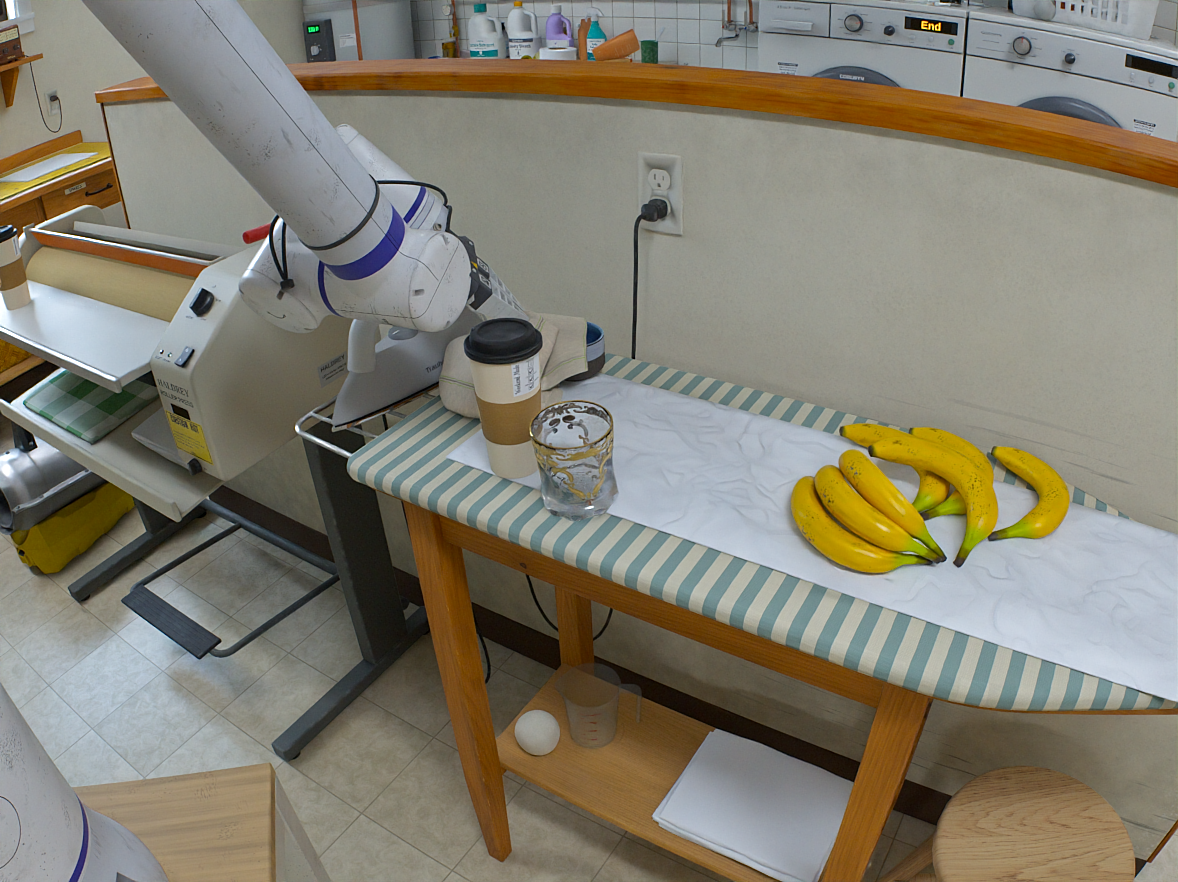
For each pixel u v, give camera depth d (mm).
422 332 1152
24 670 1868
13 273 1476
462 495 933
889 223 996
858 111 934
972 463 834
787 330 1152
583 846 1492
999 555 798
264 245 859
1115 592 738
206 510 2398
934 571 786
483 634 1957
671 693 1688
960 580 772
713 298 1192
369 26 3766
